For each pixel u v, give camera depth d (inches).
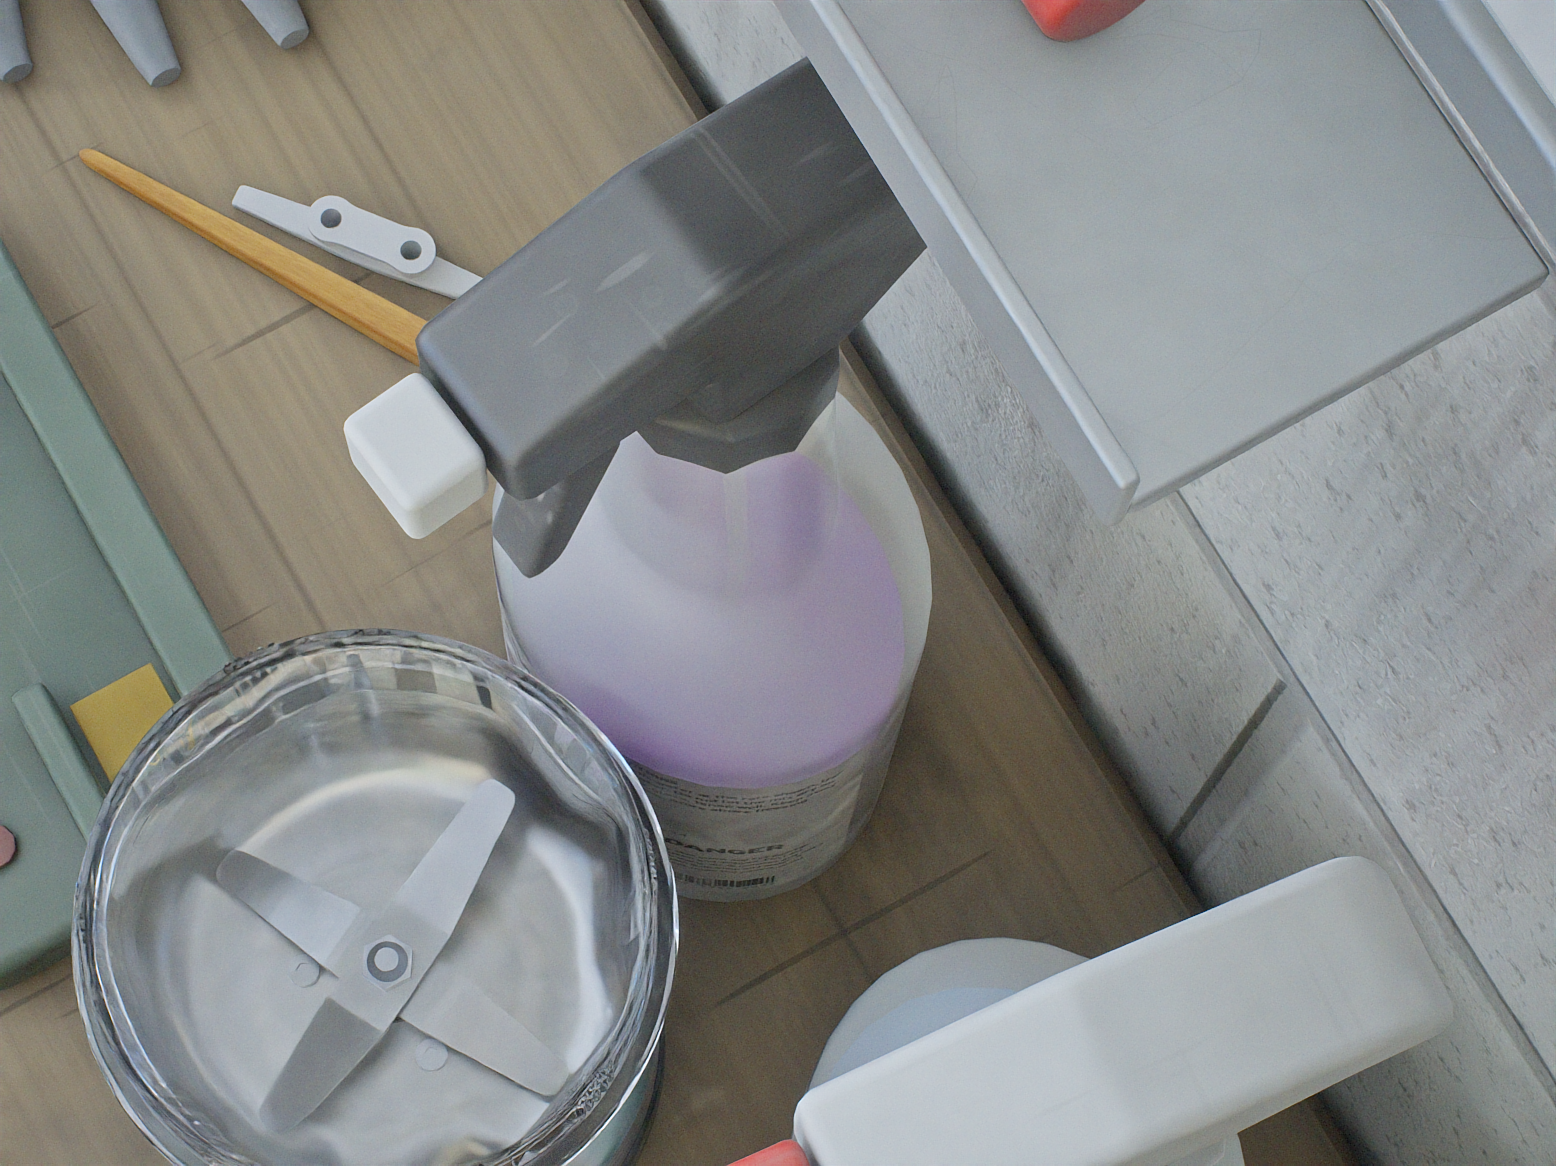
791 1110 30.55
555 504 21.88
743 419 21.66
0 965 29.98
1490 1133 27.28
